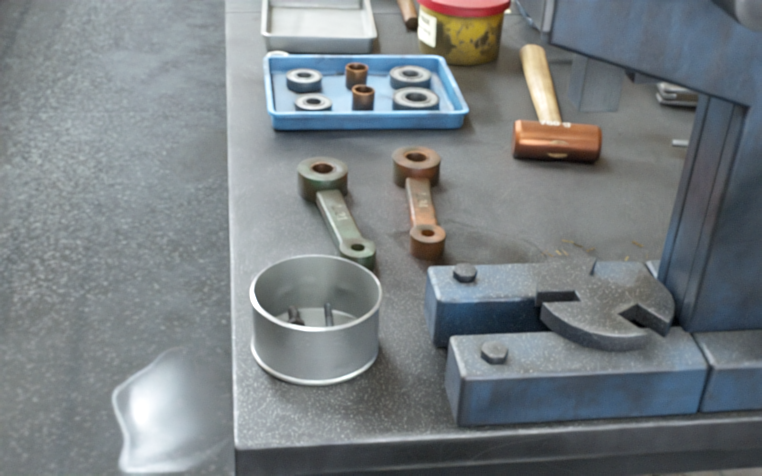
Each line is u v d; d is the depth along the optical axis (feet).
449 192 3.097
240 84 3.703
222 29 11.942
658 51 1.902
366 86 3.530
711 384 2.231
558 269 2.405
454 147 3.364
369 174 3.166
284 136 3.359
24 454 5.874
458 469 2.327
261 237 2.812
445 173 3.202
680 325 2.315
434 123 3.451
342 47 3.986
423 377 2.335
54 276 7.422
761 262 2.206
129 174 8.803
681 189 2.293
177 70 10.818
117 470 5.809
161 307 7.174
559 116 3.451
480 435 2.189
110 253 7.726
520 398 2.170
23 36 11.386
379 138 3.389
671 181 3.246
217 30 11.904
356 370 2.311
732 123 2.053
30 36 11.398
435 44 3.972
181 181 8.751
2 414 6.148
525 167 3.270
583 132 3.260
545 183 3.184
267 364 2.305
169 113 9.898
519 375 2.138
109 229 8.018
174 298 7.276
